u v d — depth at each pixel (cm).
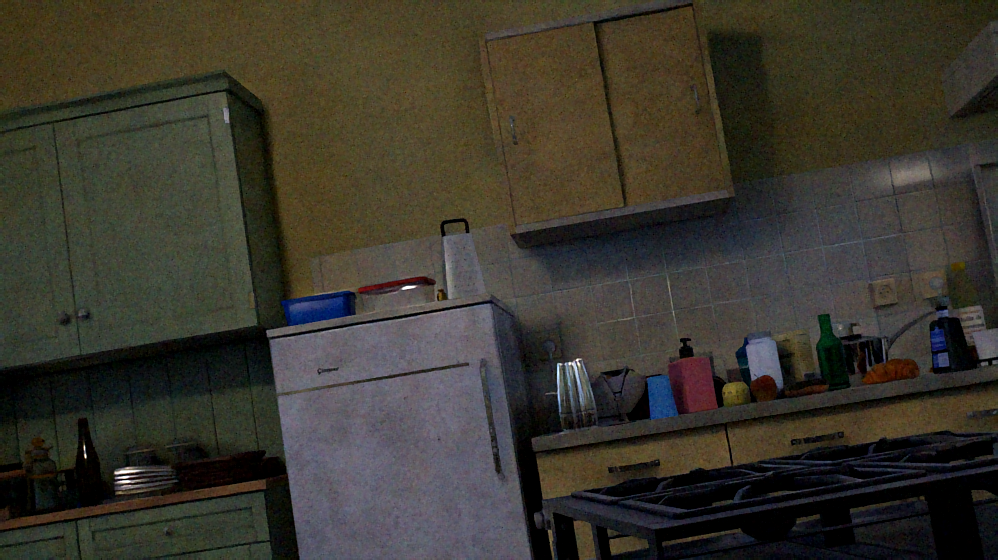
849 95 335.7
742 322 333.2
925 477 134.6
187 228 321.4
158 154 324.2
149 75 357.8
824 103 336.3
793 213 334.4
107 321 321.4
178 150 323.7
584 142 314.3
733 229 335.7
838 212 333.2
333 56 352.4
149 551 299.5
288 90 352.9
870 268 330.9
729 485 160.7
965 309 315.1
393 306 343.8
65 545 301.9
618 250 338.6
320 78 352.2
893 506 202.7
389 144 348.2
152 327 319.2
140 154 324.7
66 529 302.2
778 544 178.4
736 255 335.0
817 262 332.5
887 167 332.9
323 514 280.6
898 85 334.6
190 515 299.3
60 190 325.4
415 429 280.2
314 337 284.7
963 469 135.9
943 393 269.8
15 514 312.2
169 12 358.9
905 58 335.1
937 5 335.5
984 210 320.0
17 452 350.0
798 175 335.2
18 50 362.9
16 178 327.8
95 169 325.6
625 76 316.8
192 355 347.1
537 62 317.6
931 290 324.2
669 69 315.8
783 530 144.4
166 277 320.8
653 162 314.0
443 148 346.4
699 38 313.4
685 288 335.6
